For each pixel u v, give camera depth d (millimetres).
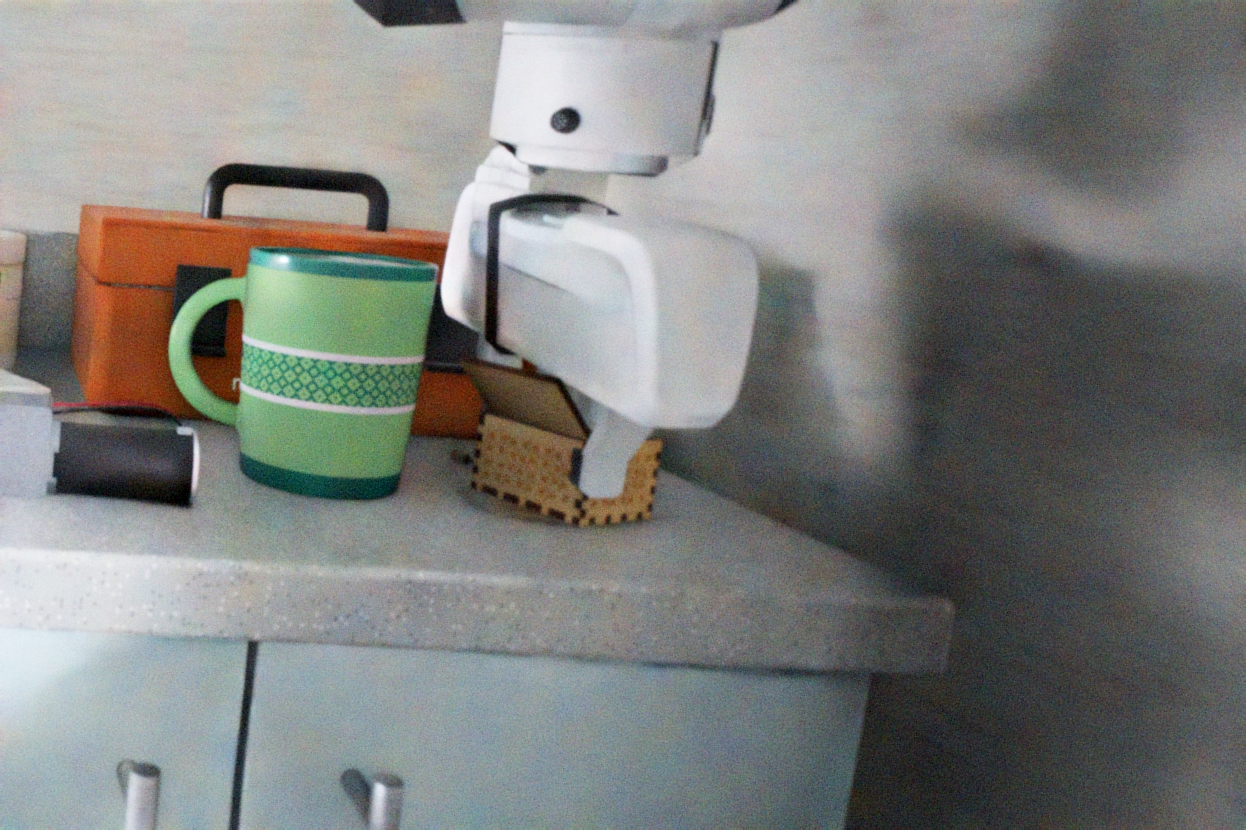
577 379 521
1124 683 527
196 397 607
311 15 939
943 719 619
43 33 928
